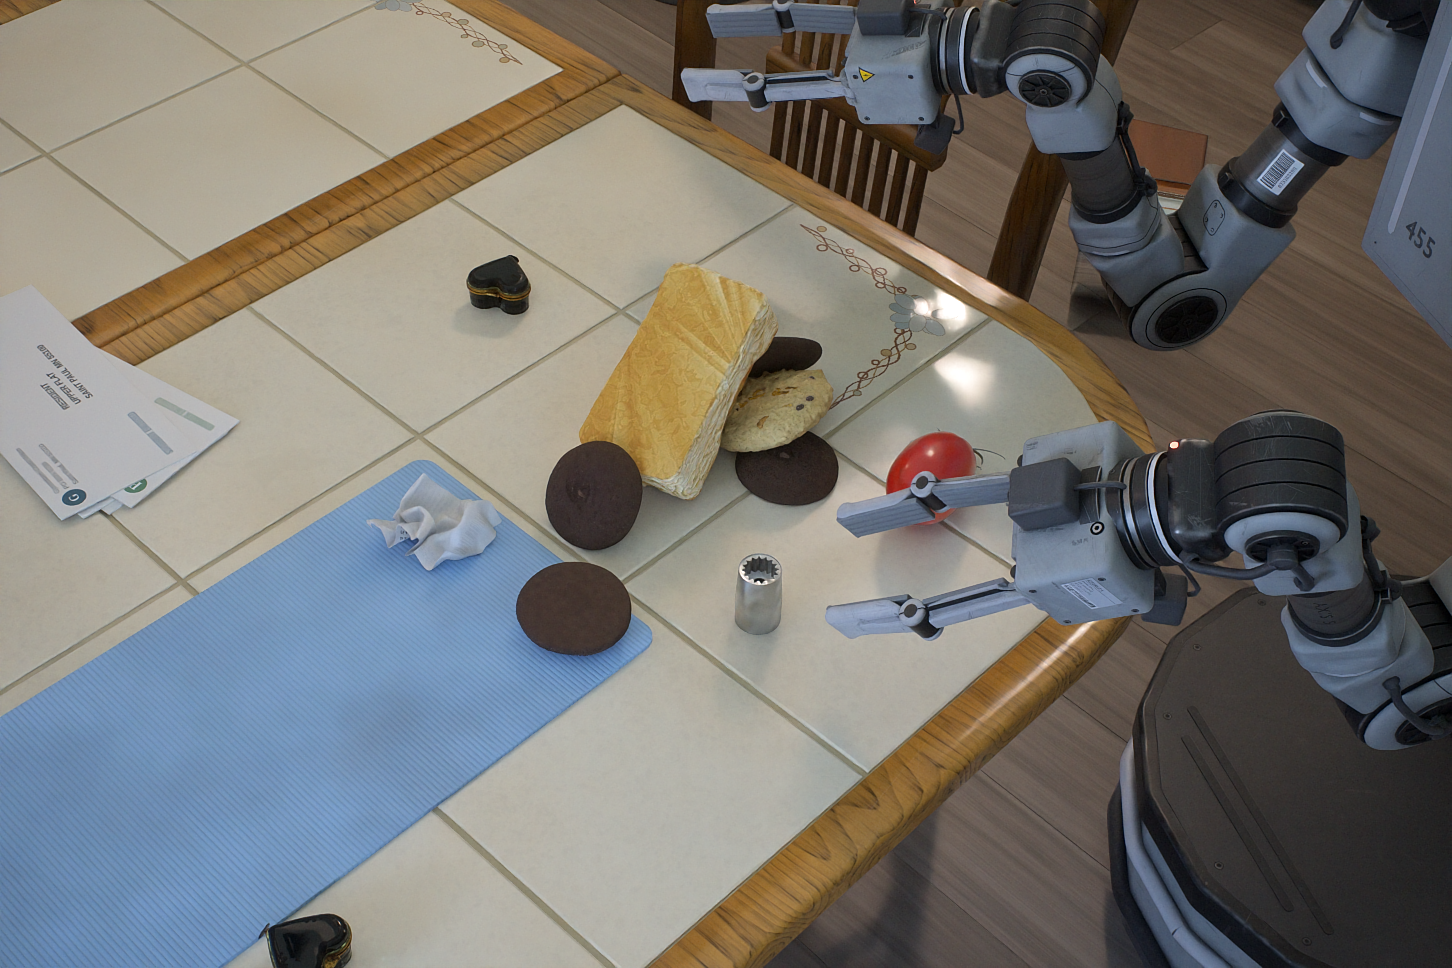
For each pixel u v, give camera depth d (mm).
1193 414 2534
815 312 1471
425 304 1467
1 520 1295
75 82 1672
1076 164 1468
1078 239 1542
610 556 1283
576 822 1130
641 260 1512
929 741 1178
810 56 1730
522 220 1546
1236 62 3149
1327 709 1848
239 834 1115
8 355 1404
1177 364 2606
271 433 1361
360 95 1668
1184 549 1043
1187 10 3263
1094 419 1391
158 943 1063
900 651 1230
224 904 1081
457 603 1246
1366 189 2904
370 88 1676
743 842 1122
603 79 1697
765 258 1518
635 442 1294
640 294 1482
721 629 1239
